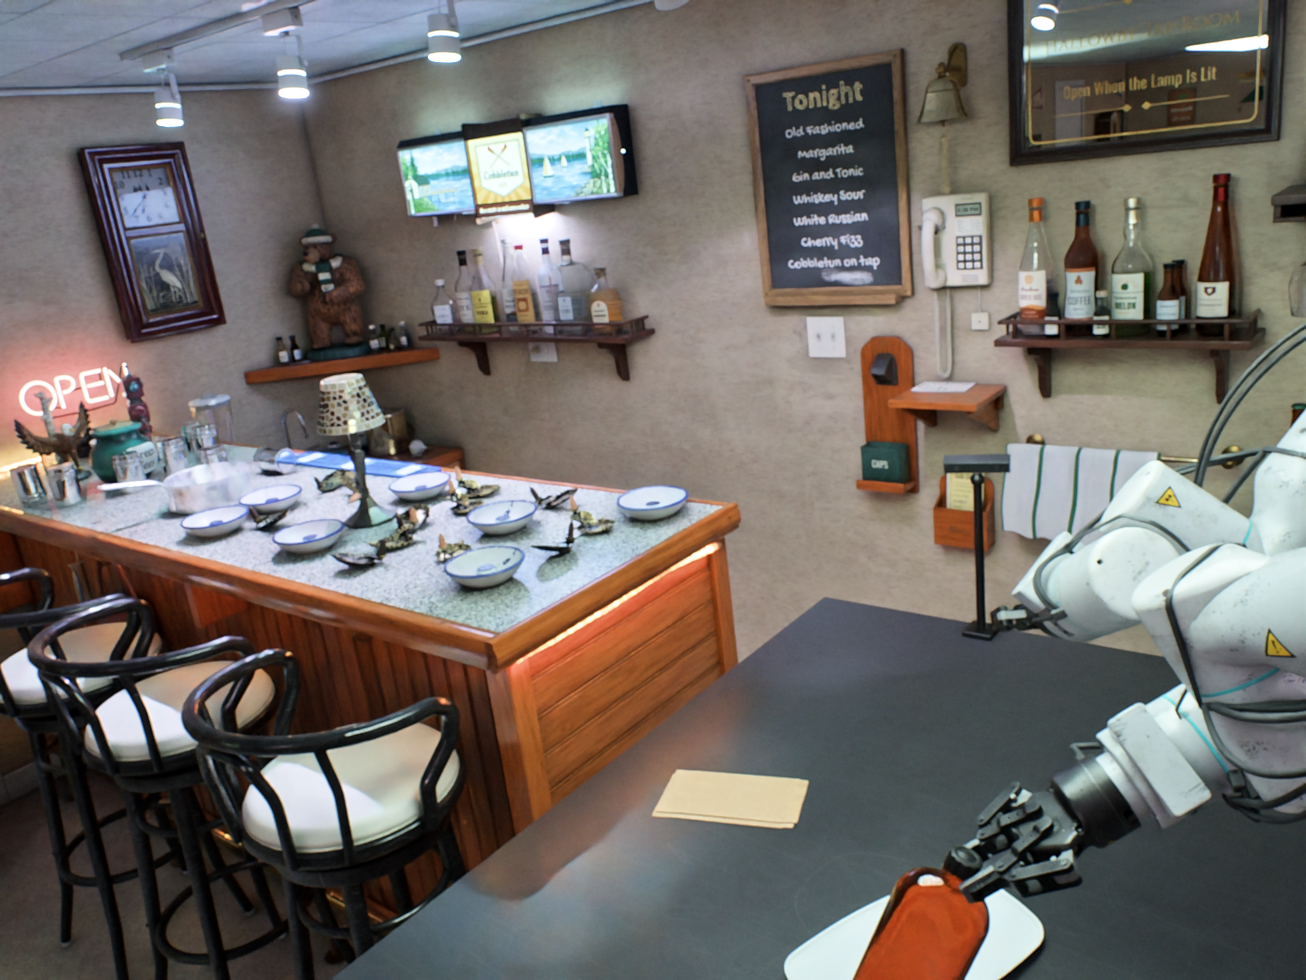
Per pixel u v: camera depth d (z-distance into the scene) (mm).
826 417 3050
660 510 2102
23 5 2147
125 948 2690
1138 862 1451
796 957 1340
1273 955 1268
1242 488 2426
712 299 3169
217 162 3831
